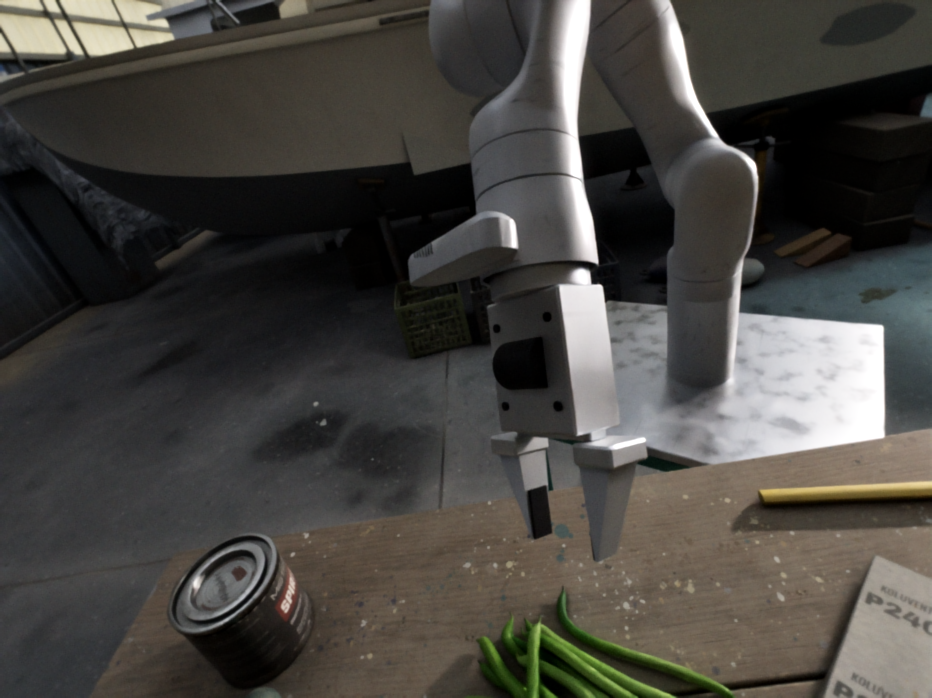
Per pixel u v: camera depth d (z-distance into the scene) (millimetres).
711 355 658
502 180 274
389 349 2639
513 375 277
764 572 336
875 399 602
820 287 2255
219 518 1782
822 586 321
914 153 2218
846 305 2089
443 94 2241
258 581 331
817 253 2447
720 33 2102
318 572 416
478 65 302
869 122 2323
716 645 304
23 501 2142
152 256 5867
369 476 1804
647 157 3151
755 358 720
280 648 342
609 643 312
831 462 401
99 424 2609
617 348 819
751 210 558
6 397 3212
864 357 672
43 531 1934
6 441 2670
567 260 265
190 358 3116
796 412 612
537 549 390
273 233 3636
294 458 1993
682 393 688
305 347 2889
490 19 282
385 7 1970
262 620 326
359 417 2146
